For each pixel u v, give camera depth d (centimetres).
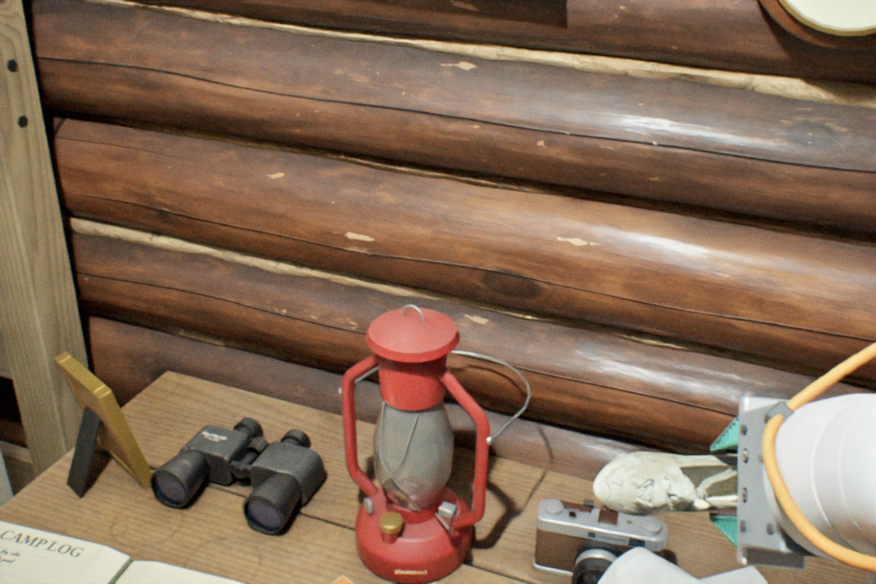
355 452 101.3
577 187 105.3
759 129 92.0
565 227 104.8
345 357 122.7
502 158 102.7
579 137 97.7
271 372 131.8
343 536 103.1
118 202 126.2
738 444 52.3
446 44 104.1
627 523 95.7
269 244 120.2
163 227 126.8
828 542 36.9
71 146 126.6
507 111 100.1
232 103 112.0
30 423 131.5
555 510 96.4
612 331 111.3
